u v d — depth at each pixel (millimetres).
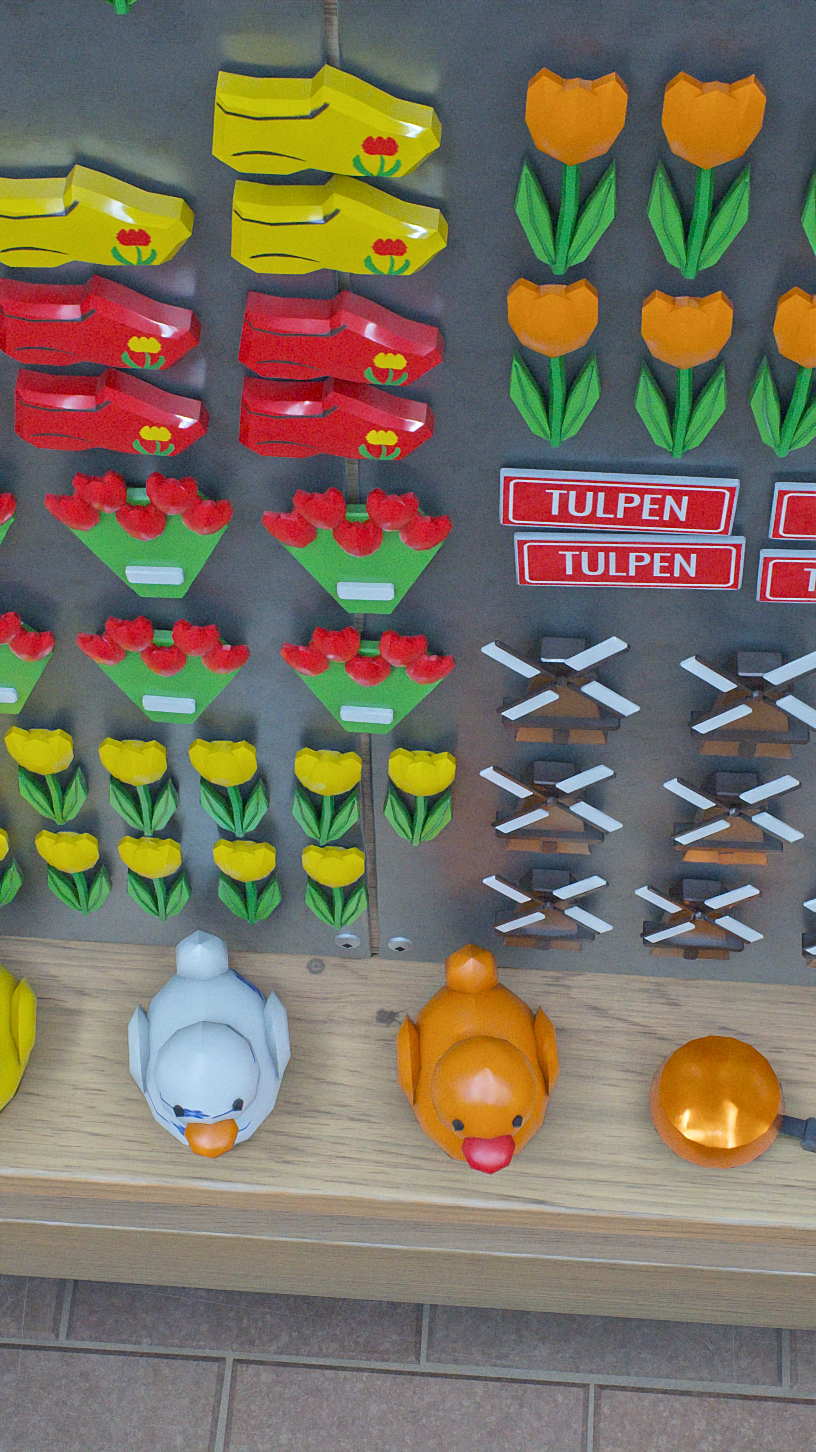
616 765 838
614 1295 1333
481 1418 1340
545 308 616
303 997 985
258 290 634
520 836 863
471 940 969
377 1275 1333
